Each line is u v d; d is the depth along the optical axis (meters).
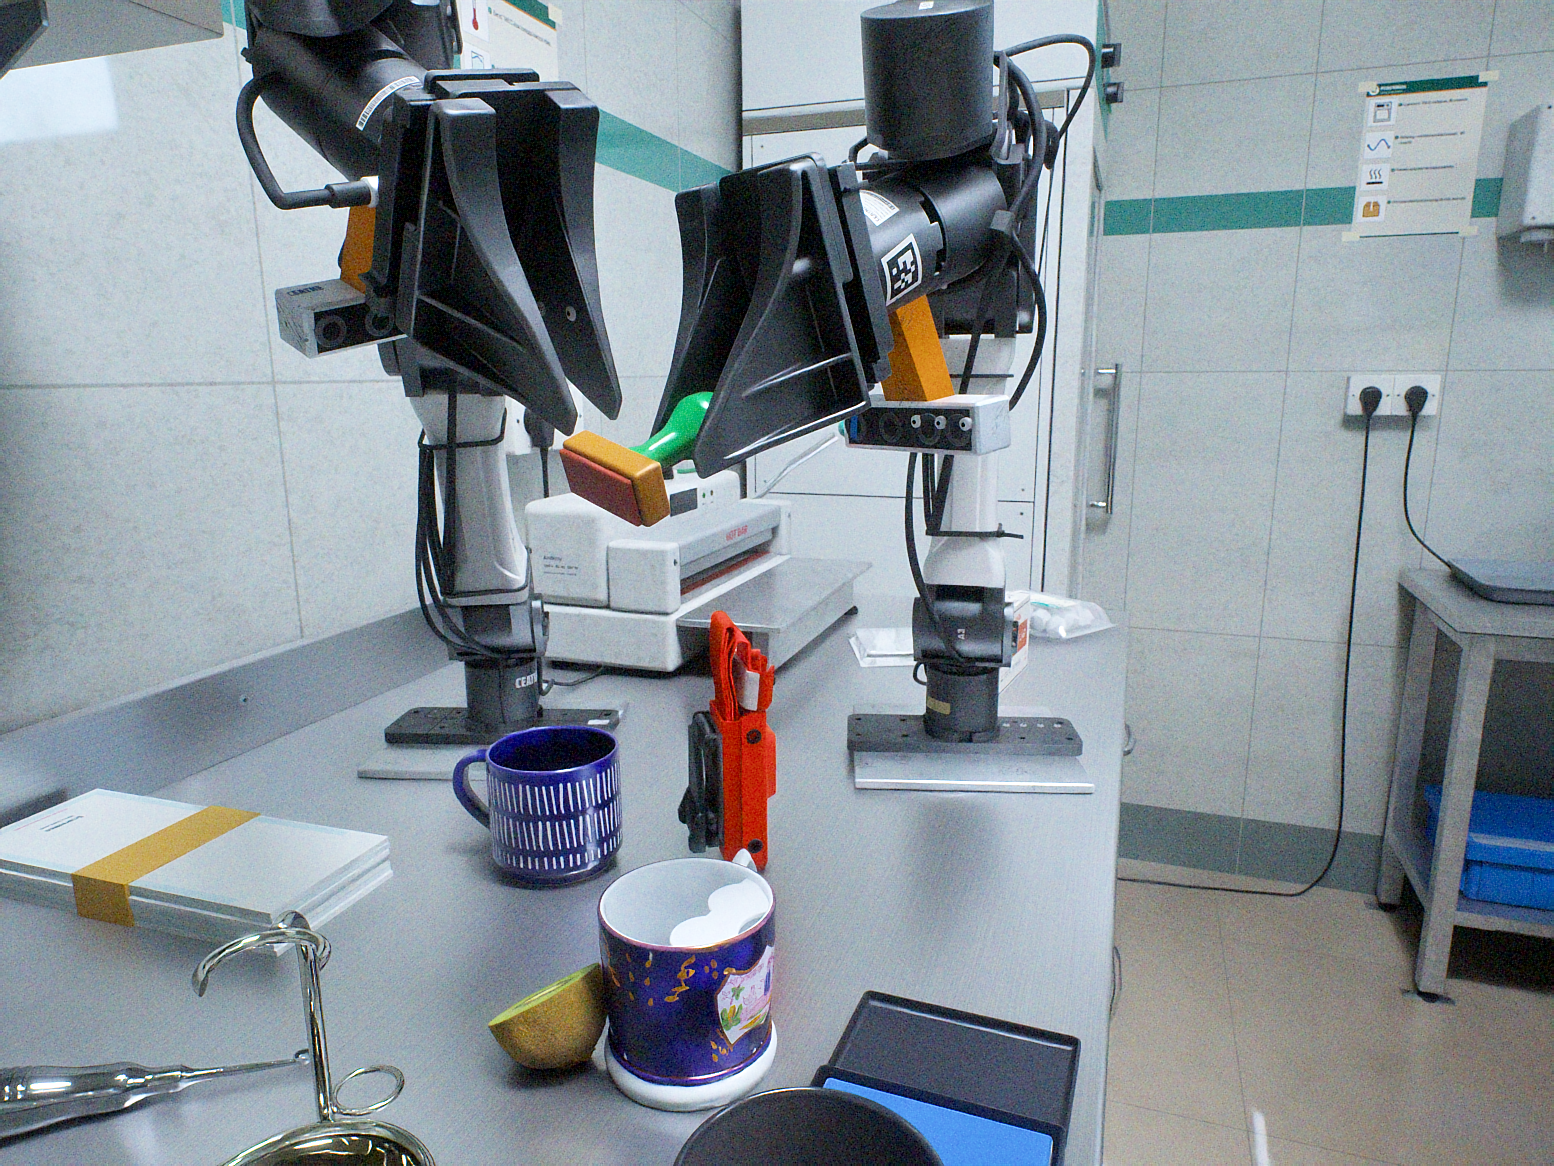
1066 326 1.722
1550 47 1.922
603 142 1.441
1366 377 2.101
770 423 0.410
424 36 0.454
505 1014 0.482
